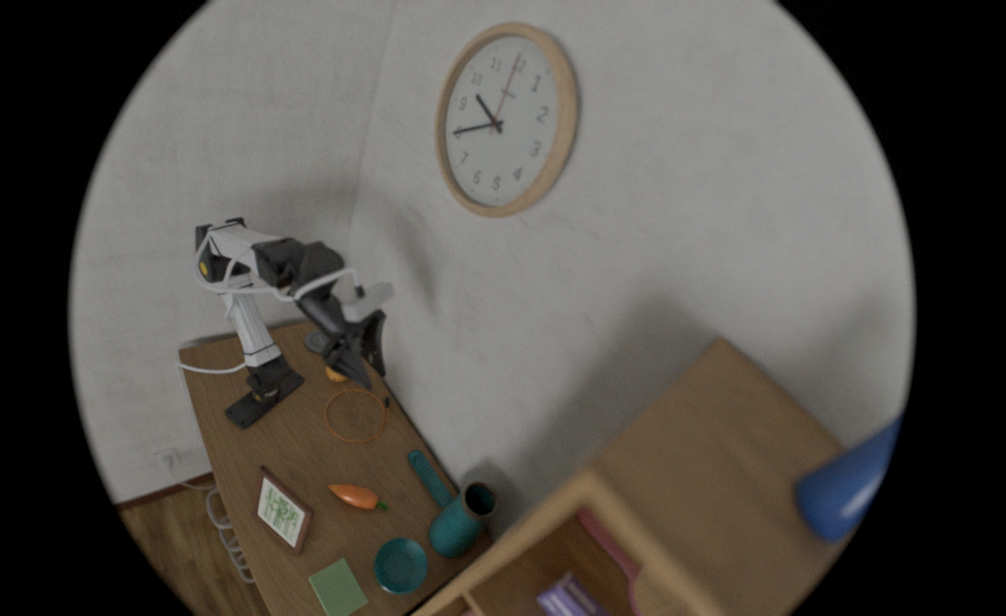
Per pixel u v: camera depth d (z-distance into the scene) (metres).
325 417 0.894
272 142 0.737
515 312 0.636
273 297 1.004
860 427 0.319
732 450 0.255
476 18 0.562
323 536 0.698
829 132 0.295
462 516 0.672
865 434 0.316
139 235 0.667
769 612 0.160
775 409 0.325
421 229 0.783
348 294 1.119
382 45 0.742
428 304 0.821
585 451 0.588
